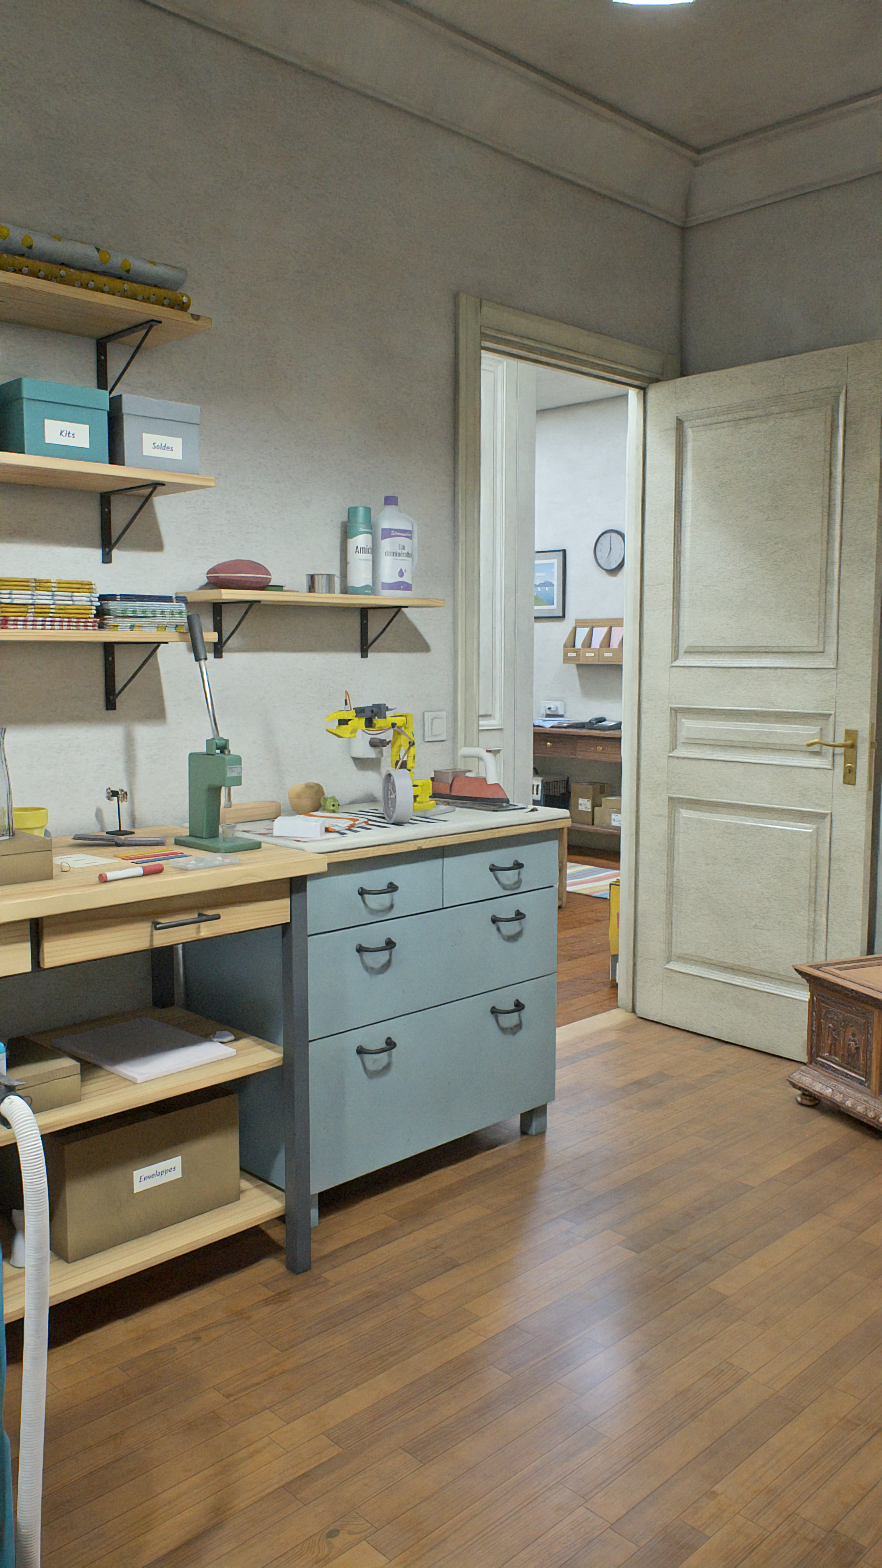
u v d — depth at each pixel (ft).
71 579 9.023
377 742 10.912
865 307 12.465
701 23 10.427
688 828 13.716
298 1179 8.412
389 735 11.368
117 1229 7.931
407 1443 6.666
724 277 13.600
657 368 13.723
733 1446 6.643
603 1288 8.304
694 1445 6.652
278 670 10.415
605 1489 6.299
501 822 10.031
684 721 13.665
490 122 11.494
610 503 26.090
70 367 8.885
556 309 12.522
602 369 13.122
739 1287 8.318
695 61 11.104
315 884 8.819
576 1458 6.543
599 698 26.698
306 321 10.330
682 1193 9.769
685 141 12.857
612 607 26.260
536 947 10.611
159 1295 8.198
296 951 8.242
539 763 28.086
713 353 13.774
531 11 10.242
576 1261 8.674
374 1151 9.441
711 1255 8.761
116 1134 7.870
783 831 12.814
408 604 10.521
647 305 13.571
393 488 11.162
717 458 13.082
